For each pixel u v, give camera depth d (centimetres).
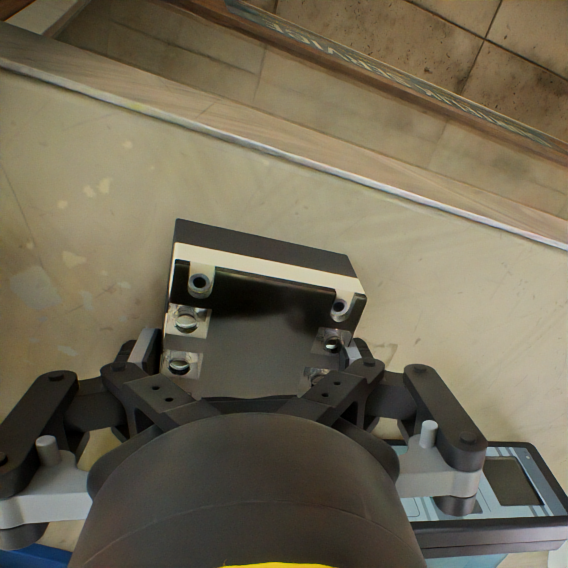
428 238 22.4
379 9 94.8
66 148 17.1
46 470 13.9
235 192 19.3
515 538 29.2
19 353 21.9
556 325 27.8
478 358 28.2
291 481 8.9
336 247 21.8
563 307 27.0
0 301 20.2
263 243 20.1
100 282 20.5
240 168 18.8
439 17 98.1
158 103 17.3
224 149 18.2
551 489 31.4
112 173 17.9
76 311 21.2
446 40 100.6
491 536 28.4
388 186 20.4
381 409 19.6
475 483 15.3
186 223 19.2
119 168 17.9
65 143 17.0
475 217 22.1
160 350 21.6
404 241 22.3
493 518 28.3
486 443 15.0
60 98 16.2
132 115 17.0
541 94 111.7
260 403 16.5
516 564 48.0
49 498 13.1
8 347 21.6
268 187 19.4
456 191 23.9
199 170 18.5
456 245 23.0
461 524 27.4
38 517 13.4
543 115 114.9
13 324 20.9
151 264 20.5
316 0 91.9
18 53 15.9
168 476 9.2
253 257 18.9
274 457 9.4
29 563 29.8
